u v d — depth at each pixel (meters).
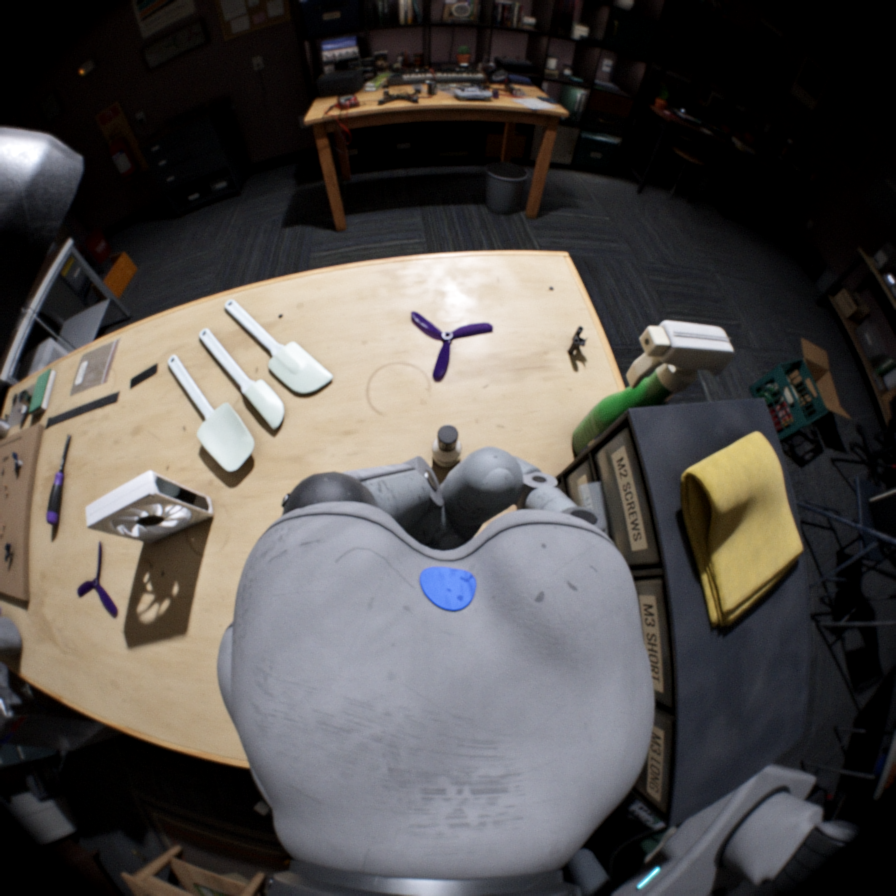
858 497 0.801
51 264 0.833
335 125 1.117
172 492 0.306
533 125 1.718
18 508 0.343
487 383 0.443
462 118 1.170
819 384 1.428
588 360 0.458
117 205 1.735
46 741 0.378
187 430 0.418
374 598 0.052
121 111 0.969
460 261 0.514
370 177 1.944
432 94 1.104
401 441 0.417
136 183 1.651
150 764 0.809
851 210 1.191
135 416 0.424
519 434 0.422
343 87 1.105
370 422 0.424
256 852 0.706
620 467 0.221
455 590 0.059
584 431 0.376
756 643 0.151
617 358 1.477
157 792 0.750
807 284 1.921
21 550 0.319
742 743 0.126
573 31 1.053
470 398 0.436
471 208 1.810
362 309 0.480
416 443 0.416
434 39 1.268
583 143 1.835
